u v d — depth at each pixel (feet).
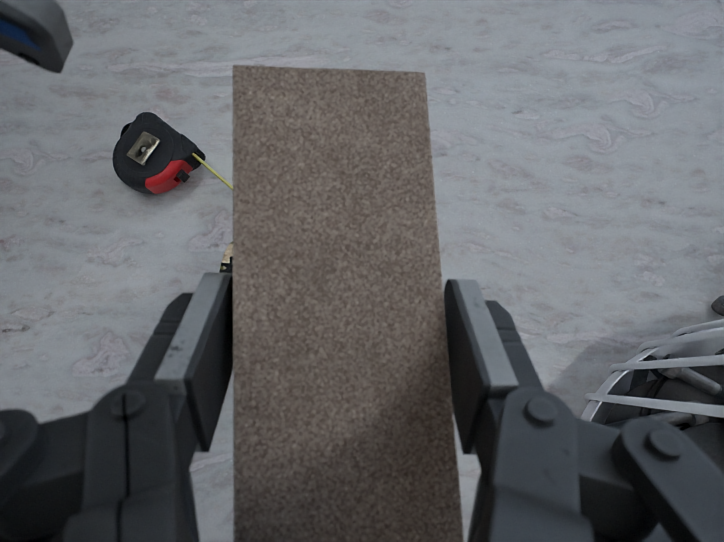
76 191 1.463
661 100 1.378
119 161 1.368
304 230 0.354
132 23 1.561
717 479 0.226
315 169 0.364
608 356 1.258
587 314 1.282
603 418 1.204
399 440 0.335
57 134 1.505
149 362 0.294
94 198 1.454
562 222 1.333
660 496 0.220
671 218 1.313
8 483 0.215
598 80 1.404
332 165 0.367
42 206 1.462
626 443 0.241
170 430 0.234
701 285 1.274
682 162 1.340
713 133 1.349
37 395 1.352
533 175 1.365
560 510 0.196
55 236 1.440
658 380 1.105
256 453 0.321
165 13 1.559
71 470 0.231
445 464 0.337
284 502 0.317
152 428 0.235
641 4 1.439
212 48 1.521
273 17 1.526
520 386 0.292
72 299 1.398
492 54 1.445
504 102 1.413
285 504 0.317
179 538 0.185
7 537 0.243
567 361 1.263
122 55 1.541
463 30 1.467
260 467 0.319
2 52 1.577
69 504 0.242
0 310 1.409
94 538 0.174
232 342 0.367
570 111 1.393
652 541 0.262
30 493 0.228
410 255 0.362
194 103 1.489
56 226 1.446
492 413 0.273
